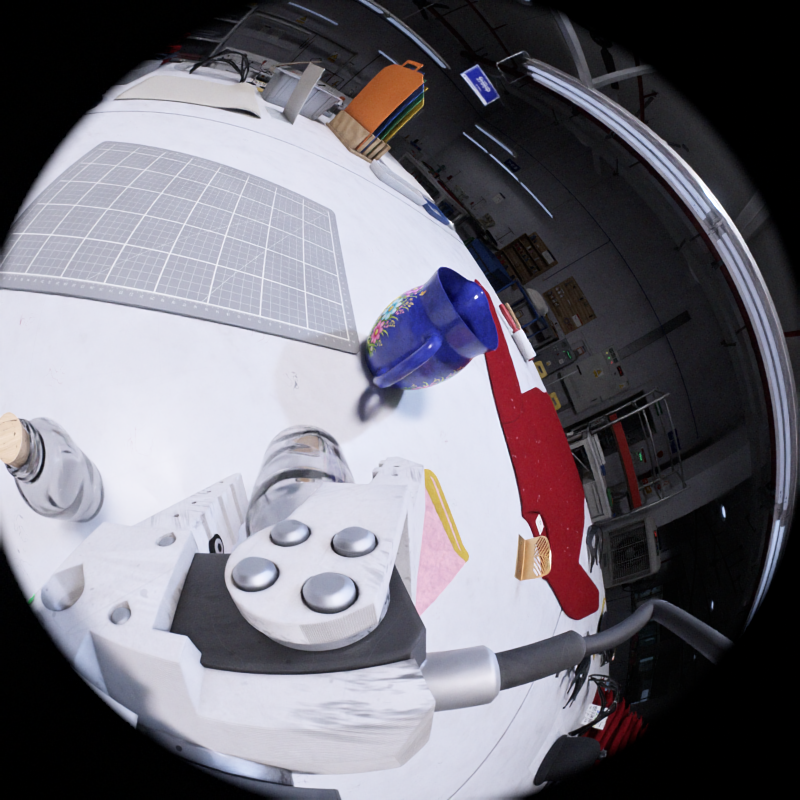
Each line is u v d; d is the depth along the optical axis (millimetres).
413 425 317
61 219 66
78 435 85
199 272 187
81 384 94
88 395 97
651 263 3444
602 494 2300
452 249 898
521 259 5266
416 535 65
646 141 377
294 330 244
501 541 351
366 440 258
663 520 2553
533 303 2804
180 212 183
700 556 4972
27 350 55
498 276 3599
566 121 2309
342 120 695
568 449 912
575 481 834
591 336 4624
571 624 442
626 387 4095
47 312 71
